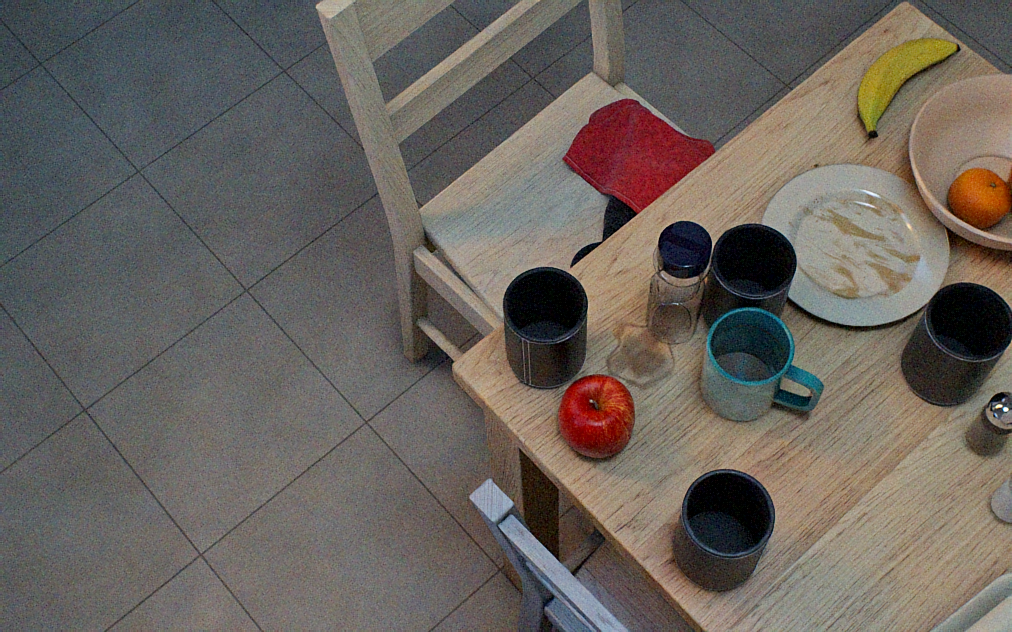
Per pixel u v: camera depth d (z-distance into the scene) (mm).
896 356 1319
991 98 1401
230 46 2475
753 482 1149
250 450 2103
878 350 1323
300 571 2011
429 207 1770
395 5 1467
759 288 1351
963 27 2441
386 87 2420
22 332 2213
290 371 2165
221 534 2042
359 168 2341
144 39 2489
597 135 1781
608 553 1545
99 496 2076
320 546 2028
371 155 1596
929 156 1396
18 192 2341
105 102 2425
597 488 1266
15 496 2081
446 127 2376
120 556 2031
